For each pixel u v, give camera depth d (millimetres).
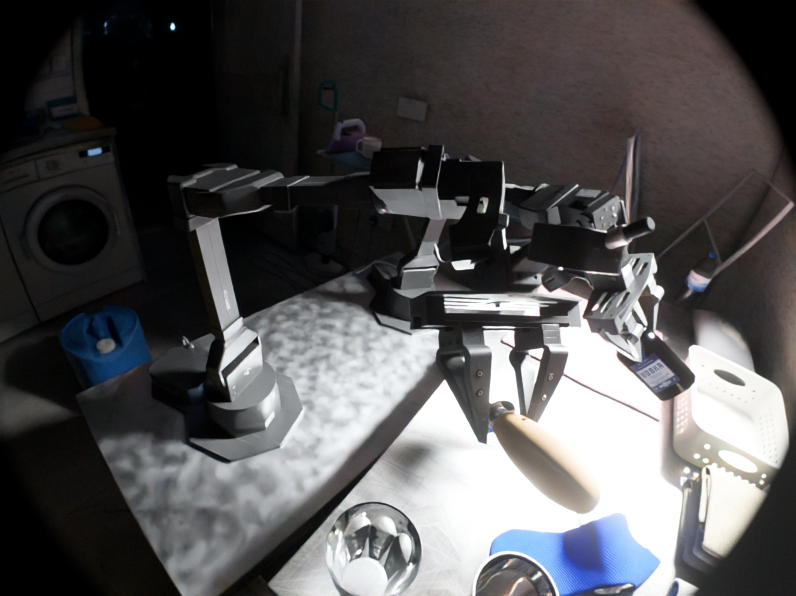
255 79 2171
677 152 1248
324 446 644
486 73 1531
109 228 1764
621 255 215
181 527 494
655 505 456
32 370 1450
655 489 477
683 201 1301
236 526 511
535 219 478
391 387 777
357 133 1799
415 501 434
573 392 620
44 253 1538
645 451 531
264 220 2689
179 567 449
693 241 1333
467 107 1642
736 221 1213
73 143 1500
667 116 1220
